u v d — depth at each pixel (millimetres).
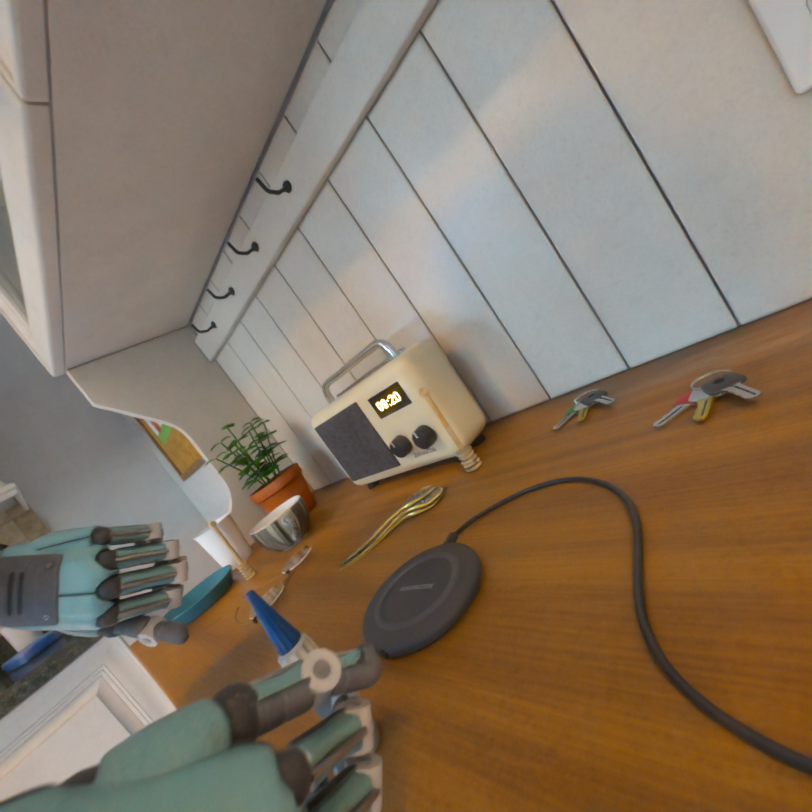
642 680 148
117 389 800
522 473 361
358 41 402
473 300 486
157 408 833
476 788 150
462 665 207
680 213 337
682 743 125
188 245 644
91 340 720
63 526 1464
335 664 110
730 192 314
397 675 230
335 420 584
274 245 616
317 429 628
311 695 103
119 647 975
